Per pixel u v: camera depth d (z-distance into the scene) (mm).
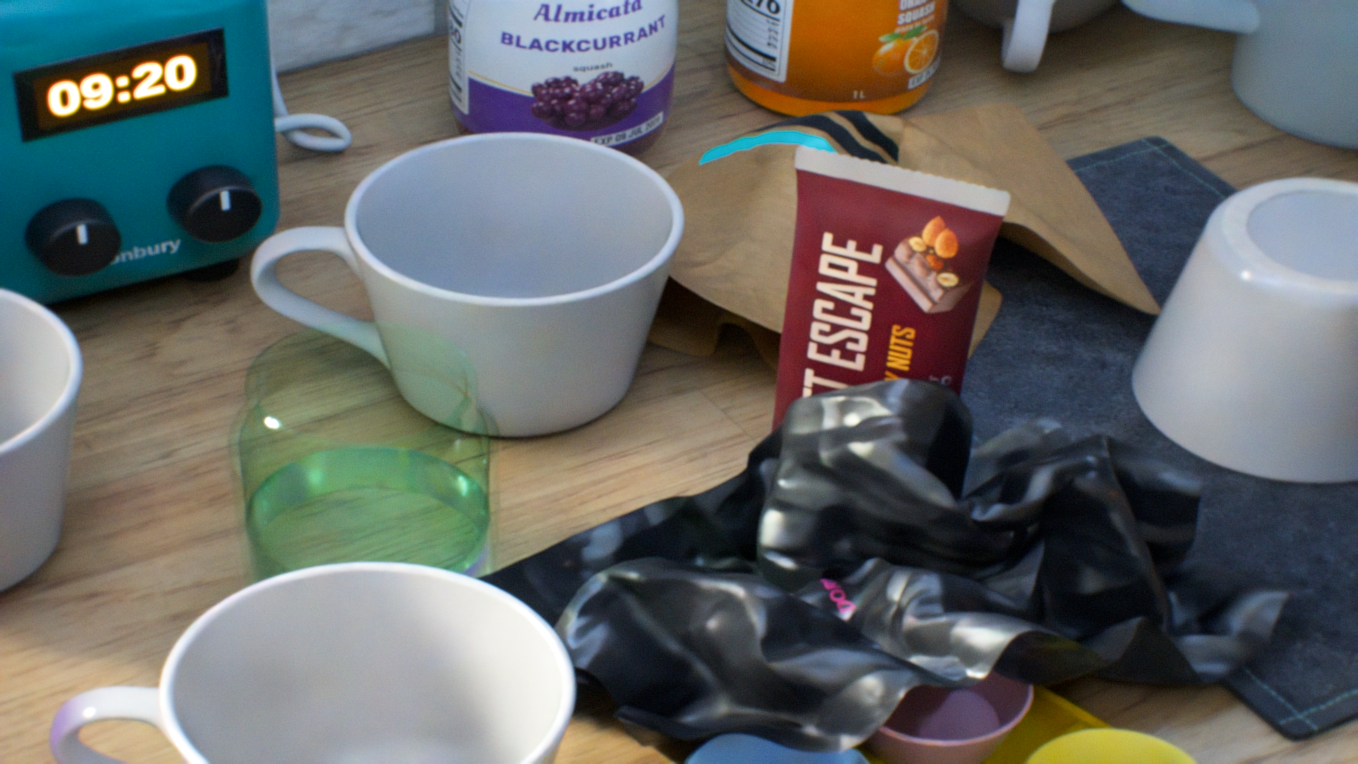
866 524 828
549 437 926
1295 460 908
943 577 802
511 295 969
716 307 978
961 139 1067
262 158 944
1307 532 896
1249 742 826
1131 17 1153
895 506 816
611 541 861
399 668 784
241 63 909
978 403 942
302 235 892
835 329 827
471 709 784
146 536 881
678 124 1077
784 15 1044
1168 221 1031
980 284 803
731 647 790
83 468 905
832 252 807
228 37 898
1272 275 879
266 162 946
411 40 1115
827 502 828
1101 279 954
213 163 932
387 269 871
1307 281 877
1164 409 928
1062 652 783
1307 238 898
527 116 1023
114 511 889
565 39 997
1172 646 822
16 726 813
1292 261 887
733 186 999
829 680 762
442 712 790
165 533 882
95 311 972
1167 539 859
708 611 797
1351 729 831
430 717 793
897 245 797
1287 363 888
